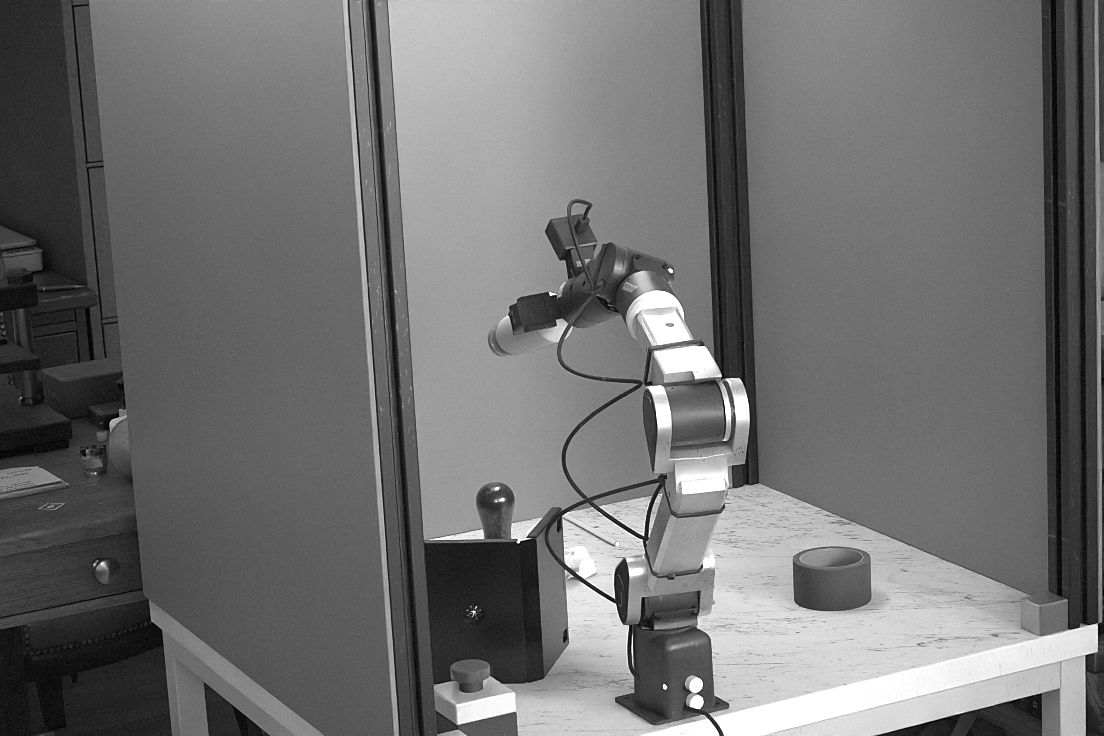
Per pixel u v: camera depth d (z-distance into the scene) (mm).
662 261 2773
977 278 3091
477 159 3372
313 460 2676
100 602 3360
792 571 3228
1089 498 2946
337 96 2476
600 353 3506
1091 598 2973
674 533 2629
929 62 3110
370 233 2488
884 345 3286
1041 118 2938
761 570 3239
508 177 3397
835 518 3434
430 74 3321
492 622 2880
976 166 3059
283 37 2574
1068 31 2817
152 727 4867
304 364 2657
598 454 3532
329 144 2511
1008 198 3014
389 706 2594
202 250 2879
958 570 3197
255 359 2782
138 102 2997
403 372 2529
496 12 3347
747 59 3471
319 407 2639
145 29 2937
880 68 3202
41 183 5282
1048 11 2833
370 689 2632
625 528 2725
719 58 3462
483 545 2861
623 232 3489
